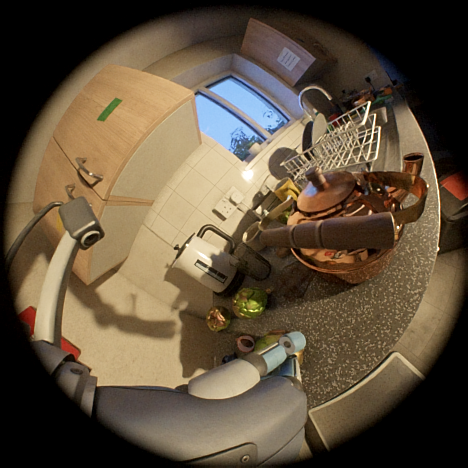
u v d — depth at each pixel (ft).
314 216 0.374
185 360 1.135
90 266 0.634
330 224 0.208
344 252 0.264
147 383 0.450
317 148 1.060
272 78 1.143
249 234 1.394
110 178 0.515
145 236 1.591
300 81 1.059
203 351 1.512
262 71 1.030
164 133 0.677
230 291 1.040
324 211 0.326
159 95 0.394
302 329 0.396
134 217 1.196
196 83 1.202
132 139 0.482
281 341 0.172
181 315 2.019
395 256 0.209
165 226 1.620
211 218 1.767
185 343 1.459
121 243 1.169
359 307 0.257
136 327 1.077
